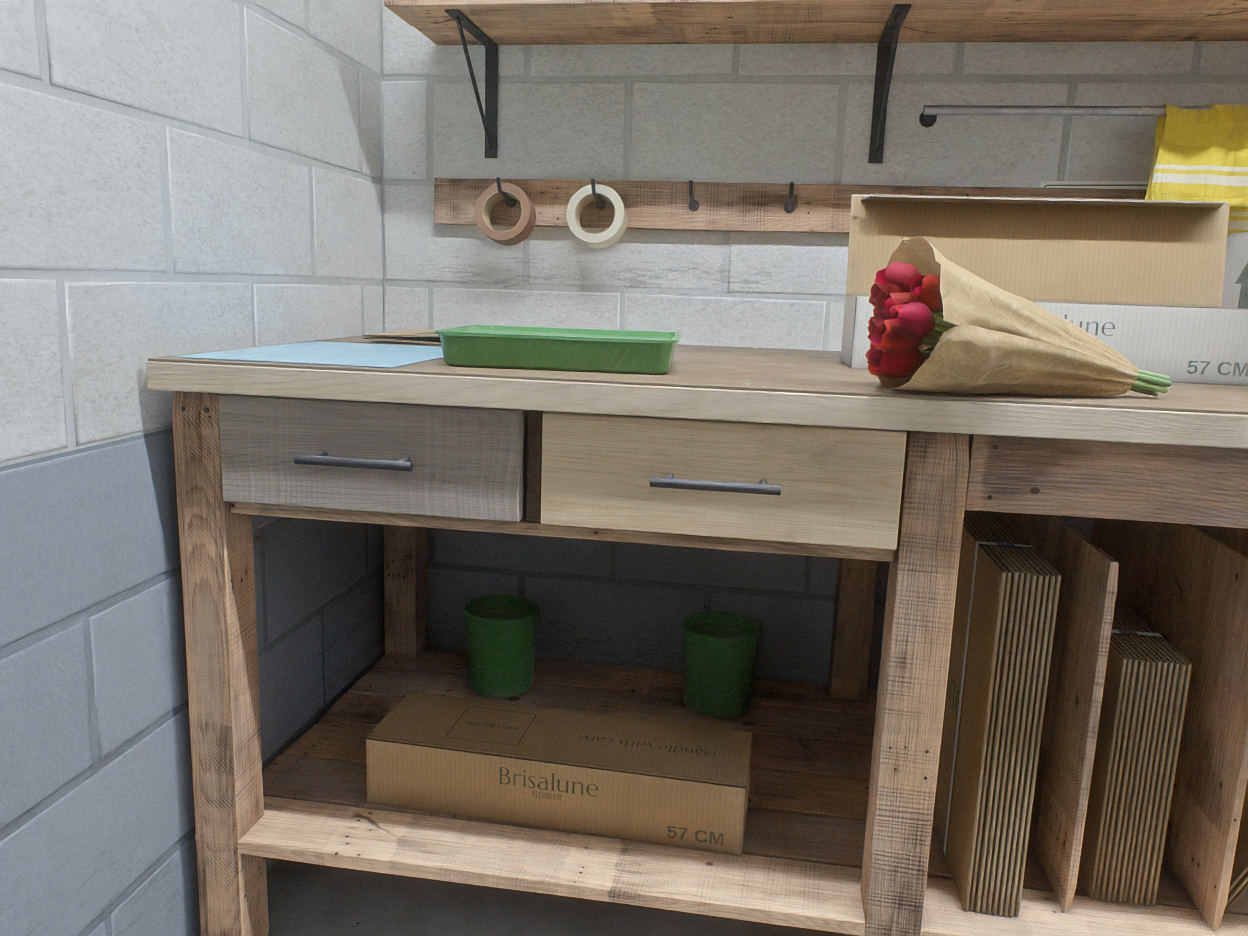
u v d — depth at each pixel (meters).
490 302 1.891
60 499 1.062
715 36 1.683
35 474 1.023
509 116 1.820
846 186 1.725
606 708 1.759
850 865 1.306
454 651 2.006
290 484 1.189
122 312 1.145
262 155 1.438
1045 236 1.463
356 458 1.130
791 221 1.752
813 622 1.903
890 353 1.044
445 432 1.145
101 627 1.143
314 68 1.580
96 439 1.113
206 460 1.214
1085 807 1.184
